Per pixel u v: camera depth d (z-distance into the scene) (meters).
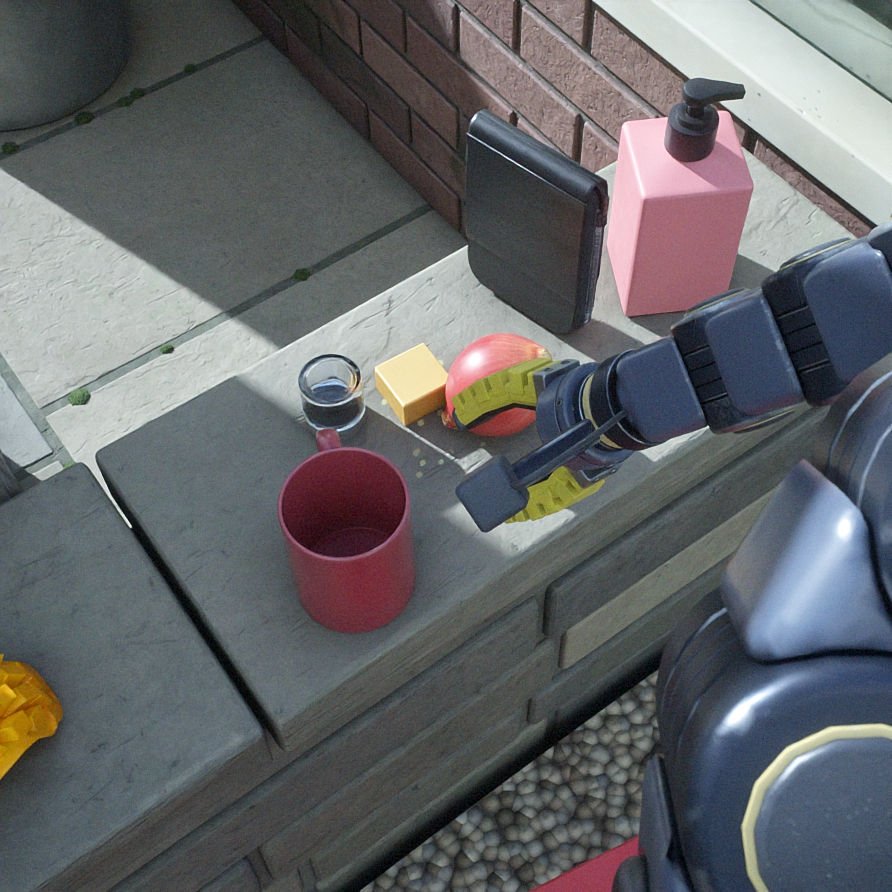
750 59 1.104
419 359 0.925
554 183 0.849
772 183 1.050
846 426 0.242
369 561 0.758
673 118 0.868
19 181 1.859
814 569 0.211
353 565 0.756
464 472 0.899
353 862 1.186
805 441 1.131
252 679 0.815
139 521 0.885
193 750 0.789
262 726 0.865
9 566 0.865
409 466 0.902
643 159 0.890
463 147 1.633
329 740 0.956
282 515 0.770
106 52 1.929
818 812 0.204
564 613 1.058
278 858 1.041
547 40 1.349
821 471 0.251
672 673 0.257
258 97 1.952
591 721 1.275
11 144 1.897
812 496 0.230
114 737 0.795
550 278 0.918
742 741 0.207
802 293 0.476
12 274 1.759
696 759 0.211
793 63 1.099
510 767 1.286
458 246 1.773
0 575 0.861
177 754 0.788
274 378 0.949
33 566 0.865
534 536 0.868
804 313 0.477
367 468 0.808
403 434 0.918
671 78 1.205
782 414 0.526
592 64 1.306
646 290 0.949
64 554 0.869
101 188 1.849
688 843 0.212
